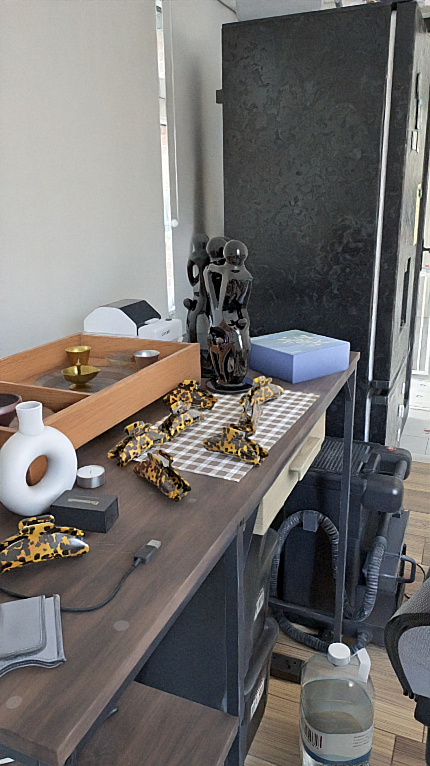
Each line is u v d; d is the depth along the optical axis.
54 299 1.553
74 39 1.519
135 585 0.600
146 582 0.604
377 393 1.948
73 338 1.323
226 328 1.131
